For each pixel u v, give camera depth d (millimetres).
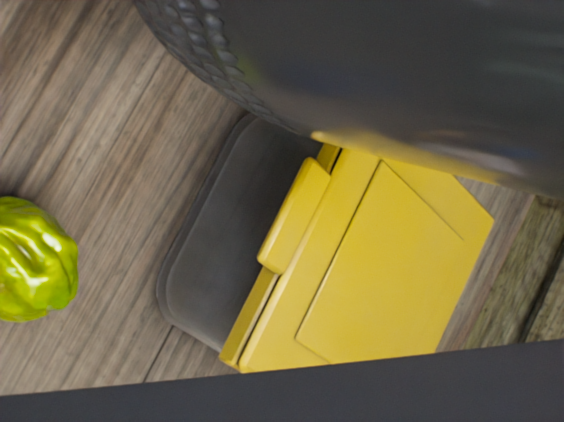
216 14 302
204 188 472
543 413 65
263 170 498
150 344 470
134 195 446
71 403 72
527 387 68
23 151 404
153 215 456
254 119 485
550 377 69
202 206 474
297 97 303
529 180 276
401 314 469
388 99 279
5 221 375
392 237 453
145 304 463
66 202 423
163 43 346
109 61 423
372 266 448
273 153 500
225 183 480
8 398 74
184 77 451
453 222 485
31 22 395
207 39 312
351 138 310
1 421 71
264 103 318
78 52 412
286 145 503
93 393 73
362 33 271
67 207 424
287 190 509
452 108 267
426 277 476
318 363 439
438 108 270
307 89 297
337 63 282
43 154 411
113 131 432
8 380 421
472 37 250
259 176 497
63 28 405
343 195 428
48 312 398
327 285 430
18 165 404
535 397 67
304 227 418
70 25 407
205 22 307
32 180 410
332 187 423
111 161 434
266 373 73
